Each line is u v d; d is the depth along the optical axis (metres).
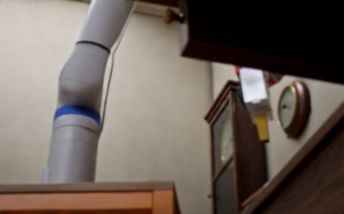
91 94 1.283
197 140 3.148
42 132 2.987
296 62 0.705
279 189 1.129
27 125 2.993
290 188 1.096
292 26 0.736
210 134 2.819
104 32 1.375
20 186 1.037
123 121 3.124
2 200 1.027
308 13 0.756
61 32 3.390
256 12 0.738
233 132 2.540
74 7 3.520
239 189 2.381
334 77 0.723
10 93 3.083
